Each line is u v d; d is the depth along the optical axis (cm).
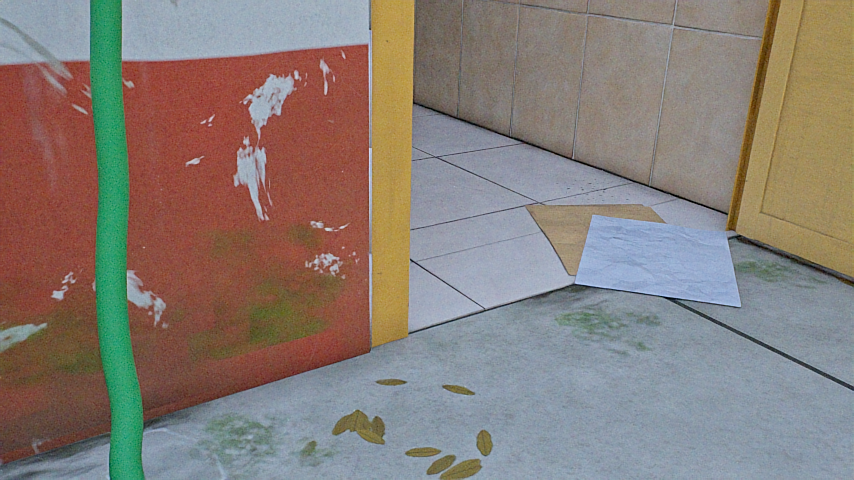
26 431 63.2
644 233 115.2
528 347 83.0
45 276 59.9
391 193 76.7
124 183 47.5
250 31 62.6
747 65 117.4
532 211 123.2
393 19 70.4
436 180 137.8
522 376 77.6
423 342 83.4
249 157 66.1
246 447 65.8
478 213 122.2
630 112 138.4
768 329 88.7
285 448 65.8
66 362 63.0
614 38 138.3
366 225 75.3
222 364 71.4
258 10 62.4
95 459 63.9
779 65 103.5
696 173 128.9
